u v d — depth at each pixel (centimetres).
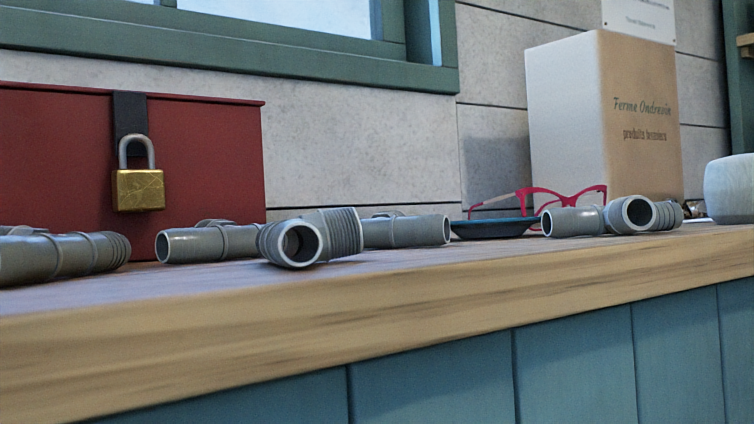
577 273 34.4
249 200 54.7
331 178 94.1
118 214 48.1
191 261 41.3
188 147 51.7
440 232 45.2
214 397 24.5
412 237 45.9
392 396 29.7
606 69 91.0
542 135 98.1
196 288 23.1
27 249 29.3
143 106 49.0
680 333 45.4
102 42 74.3
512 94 119.6
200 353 21.6
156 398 20.7
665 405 43.8
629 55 95.0
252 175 55.0
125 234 48.4
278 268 31.9
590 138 91.9
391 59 110.7
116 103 47.8
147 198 47.3
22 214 44.3
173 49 79.4
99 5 81.9
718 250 44.1
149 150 48.1
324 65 92.8
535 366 35.7
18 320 18.4
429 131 106.3
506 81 118.7
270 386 25.9
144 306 20.6
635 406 41.5
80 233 34.0
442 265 28.6
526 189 72.4
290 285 23.9
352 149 96.7
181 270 35.0
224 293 22.3
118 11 83.3
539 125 98.4
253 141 55.2
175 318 21.2
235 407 24.9
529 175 121.2
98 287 26.2
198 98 52.1
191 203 51.6
